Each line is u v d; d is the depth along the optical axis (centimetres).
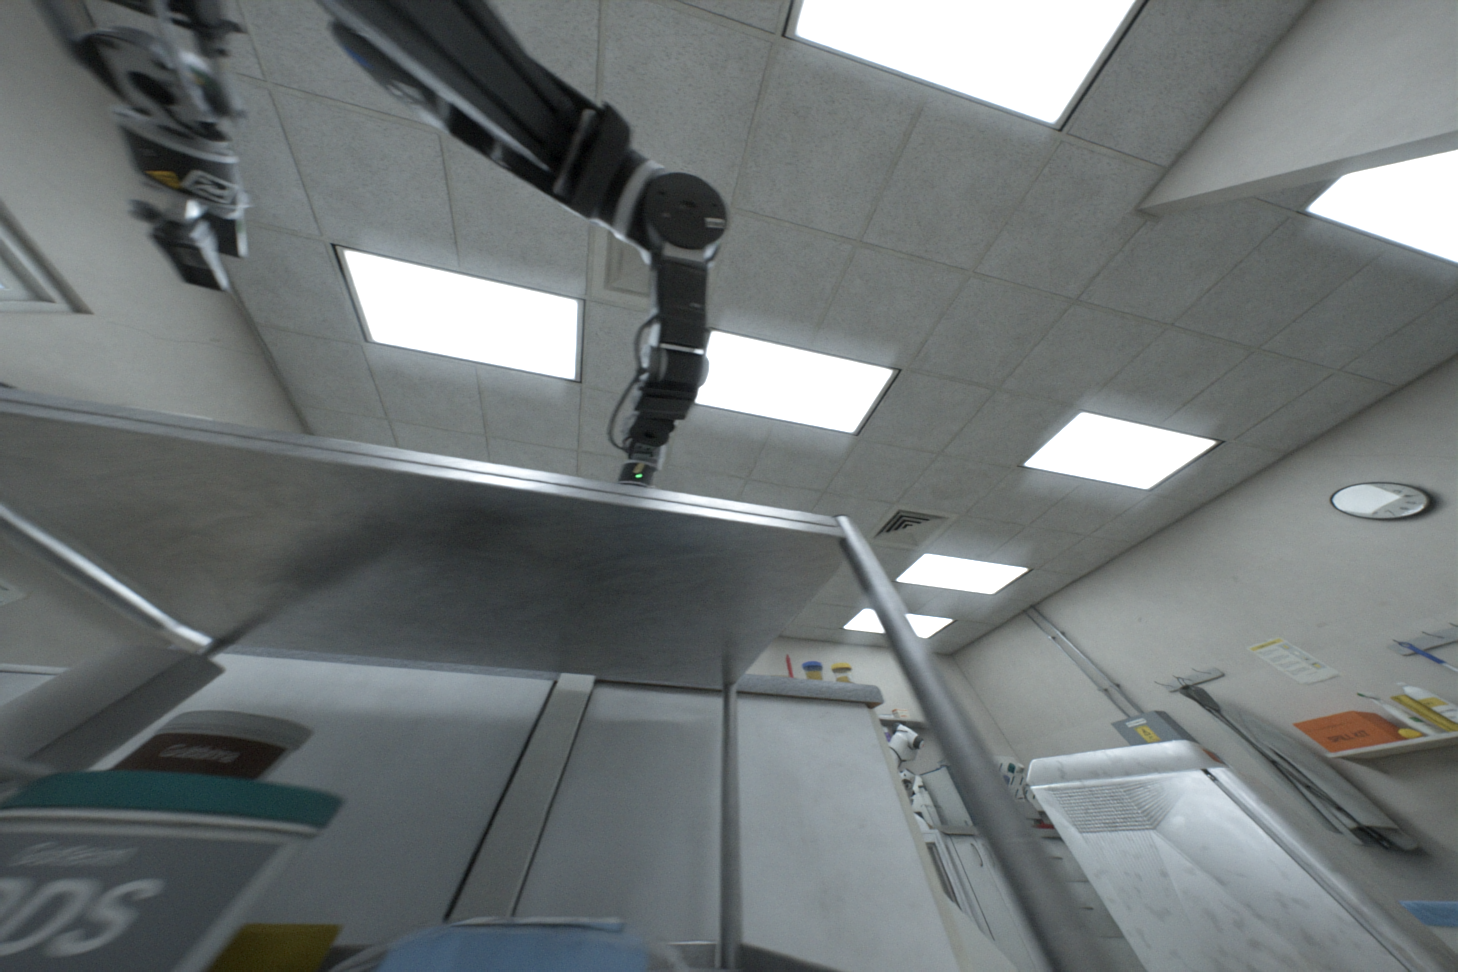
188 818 14.3
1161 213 152.7
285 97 133.3
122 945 12.2
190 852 14.0
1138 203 152.9
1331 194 151.3
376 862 42.0
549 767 50.3
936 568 328.3
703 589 41.3
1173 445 236.7
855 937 43.7
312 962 26.1
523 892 41.5
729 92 132.0
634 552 36.9
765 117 136.2
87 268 136.4
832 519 37.7
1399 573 193.9
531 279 172.9
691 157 143.7
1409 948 82.7
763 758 59.4
